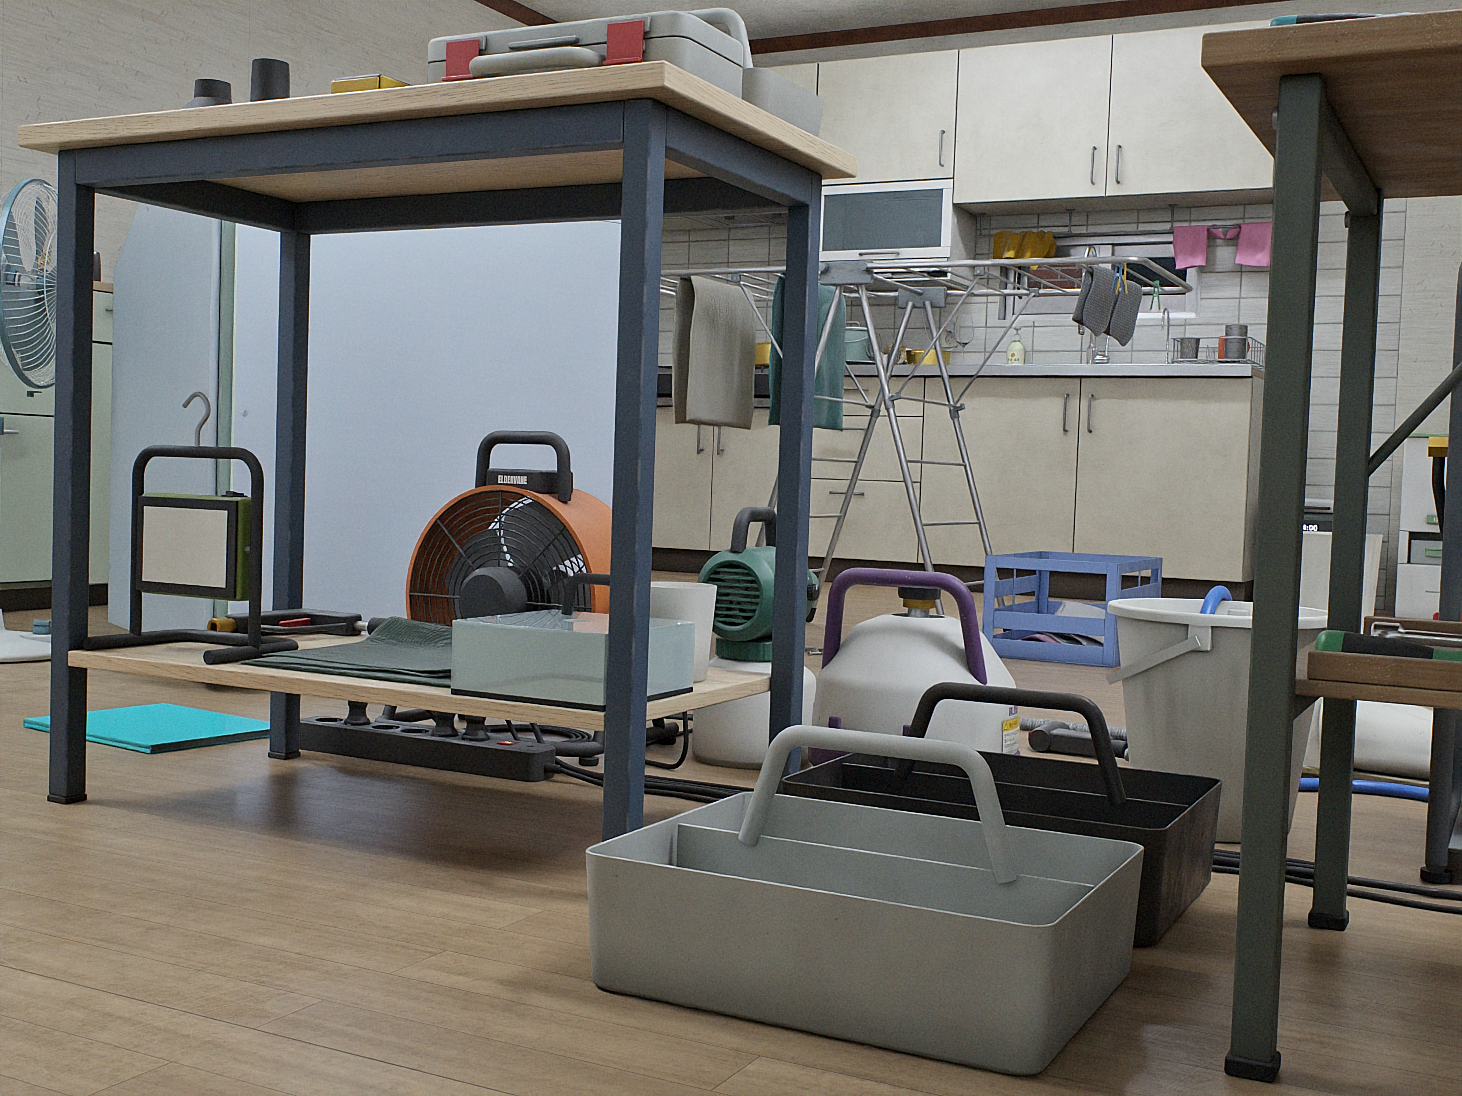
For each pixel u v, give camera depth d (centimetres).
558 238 303.2
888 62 629.0
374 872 158.4
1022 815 145.1
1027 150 604.3
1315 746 227.0
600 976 124.5
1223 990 130.3
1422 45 100.8
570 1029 115.9
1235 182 569.7
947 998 111.1
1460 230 565.6
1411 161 134.4
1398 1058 115.9
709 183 184.0
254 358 271.2
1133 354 619.7
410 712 243.1
